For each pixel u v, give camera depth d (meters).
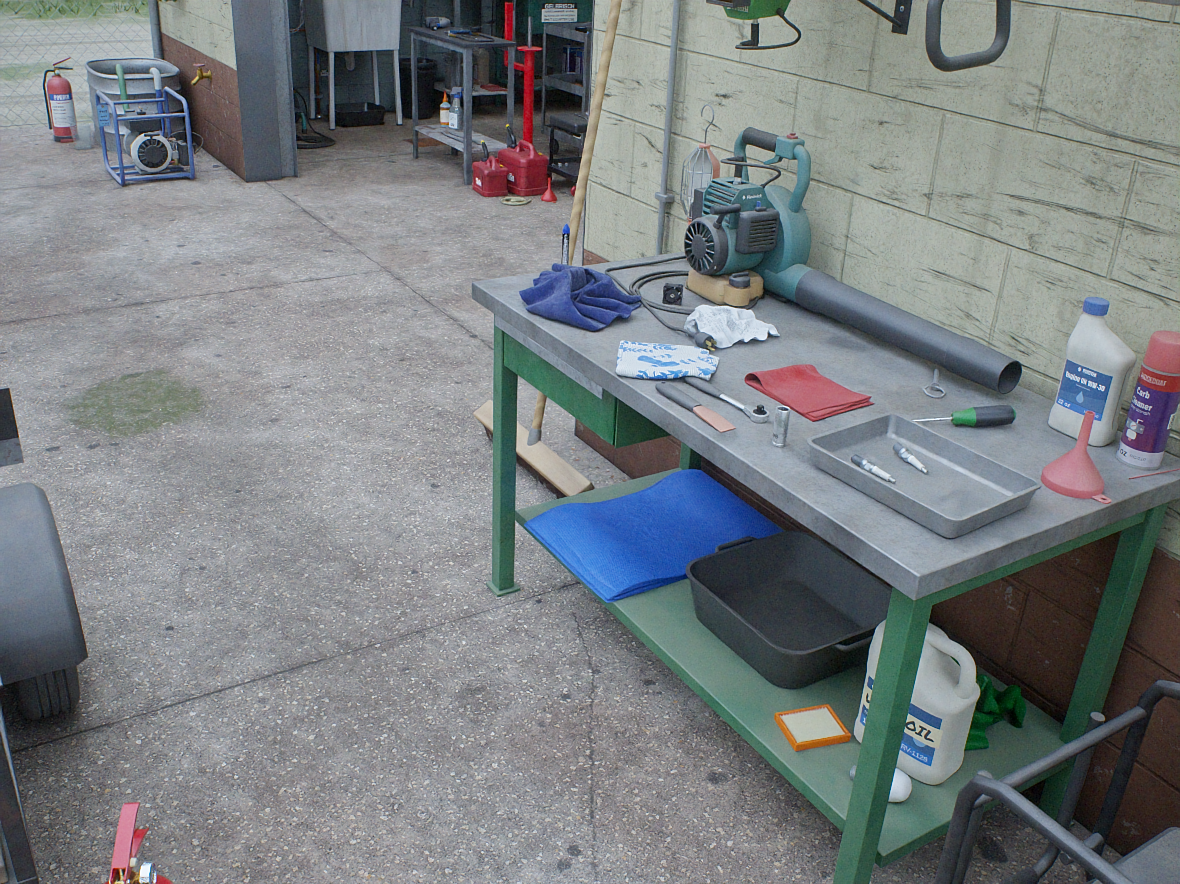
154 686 2.351
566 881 1.938
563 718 2.323
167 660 2.431
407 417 3.592
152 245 5.119
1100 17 1.754
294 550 2.854
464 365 3.999
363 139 7.404
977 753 1.985
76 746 2.176
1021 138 1.926
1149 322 1.789
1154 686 1.685
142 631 2.519
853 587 2.332
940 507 1.591
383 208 5.861
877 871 1.987
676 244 2.861
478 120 8.172
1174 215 1.717
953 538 1.522
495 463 2.587
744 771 2.205
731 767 2.213
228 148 6.431
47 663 1.999
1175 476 1.722
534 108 8.720
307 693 2.356
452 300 4.615
